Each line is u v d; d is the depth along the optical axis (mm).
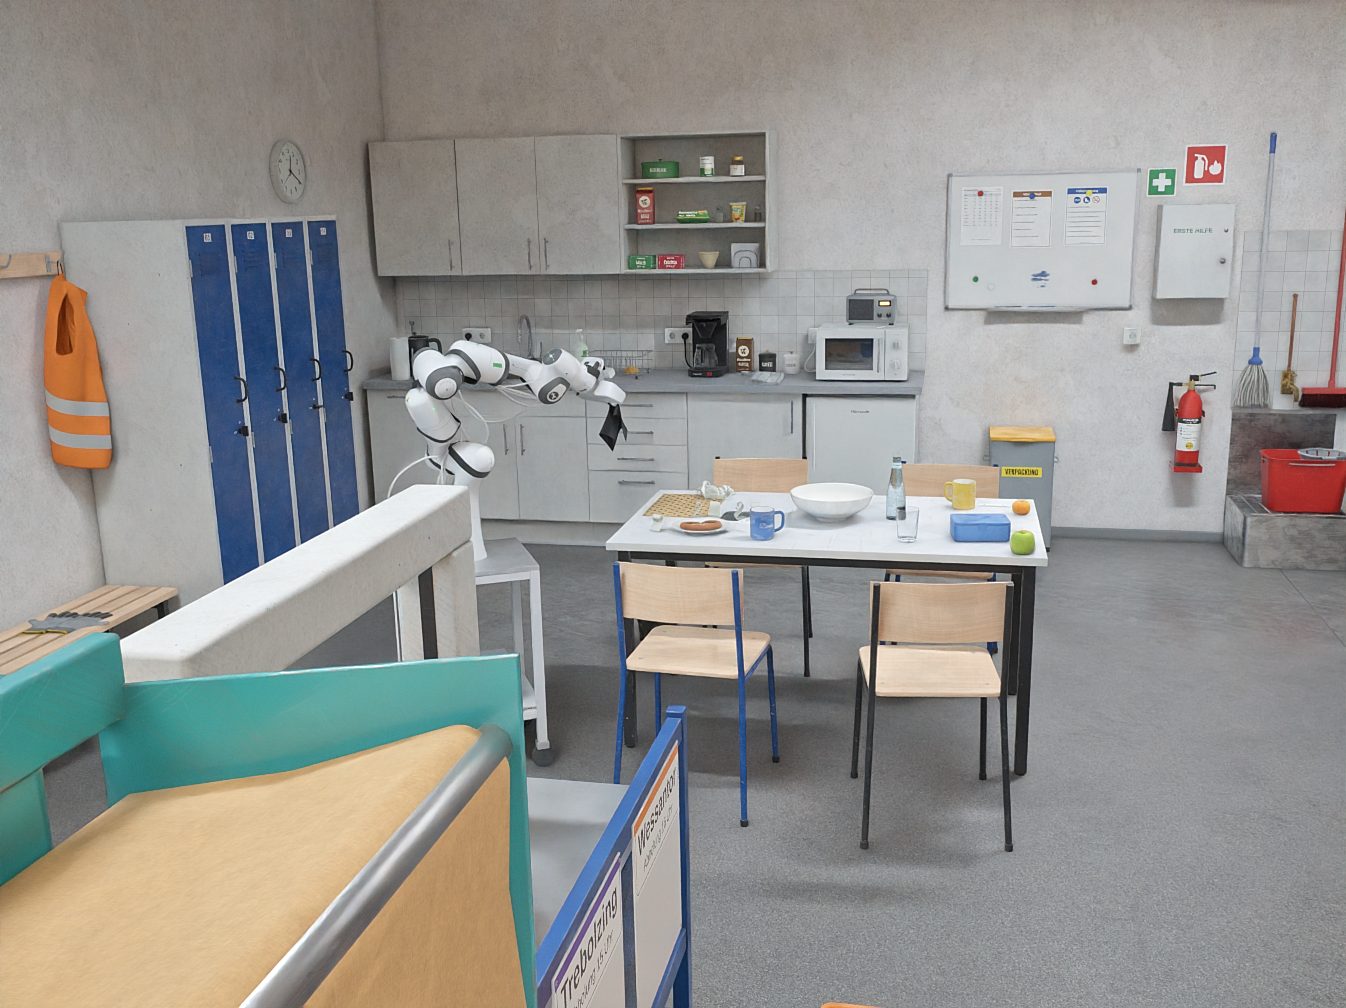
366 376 7131
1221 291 6373
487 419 6910
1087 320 6685
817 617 5730
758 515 4166
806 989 3034
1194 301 6552
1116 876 3505
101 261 4639
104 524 4899
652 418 6711
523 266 6926
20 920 673
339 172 6749
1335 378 6488
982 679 3717
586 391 4177
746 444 6635
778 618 5728
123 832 771
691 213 6733
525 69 7005
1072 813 3866
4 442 4421
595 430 6793
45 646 4228
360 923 589
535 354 7366
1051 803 3933
